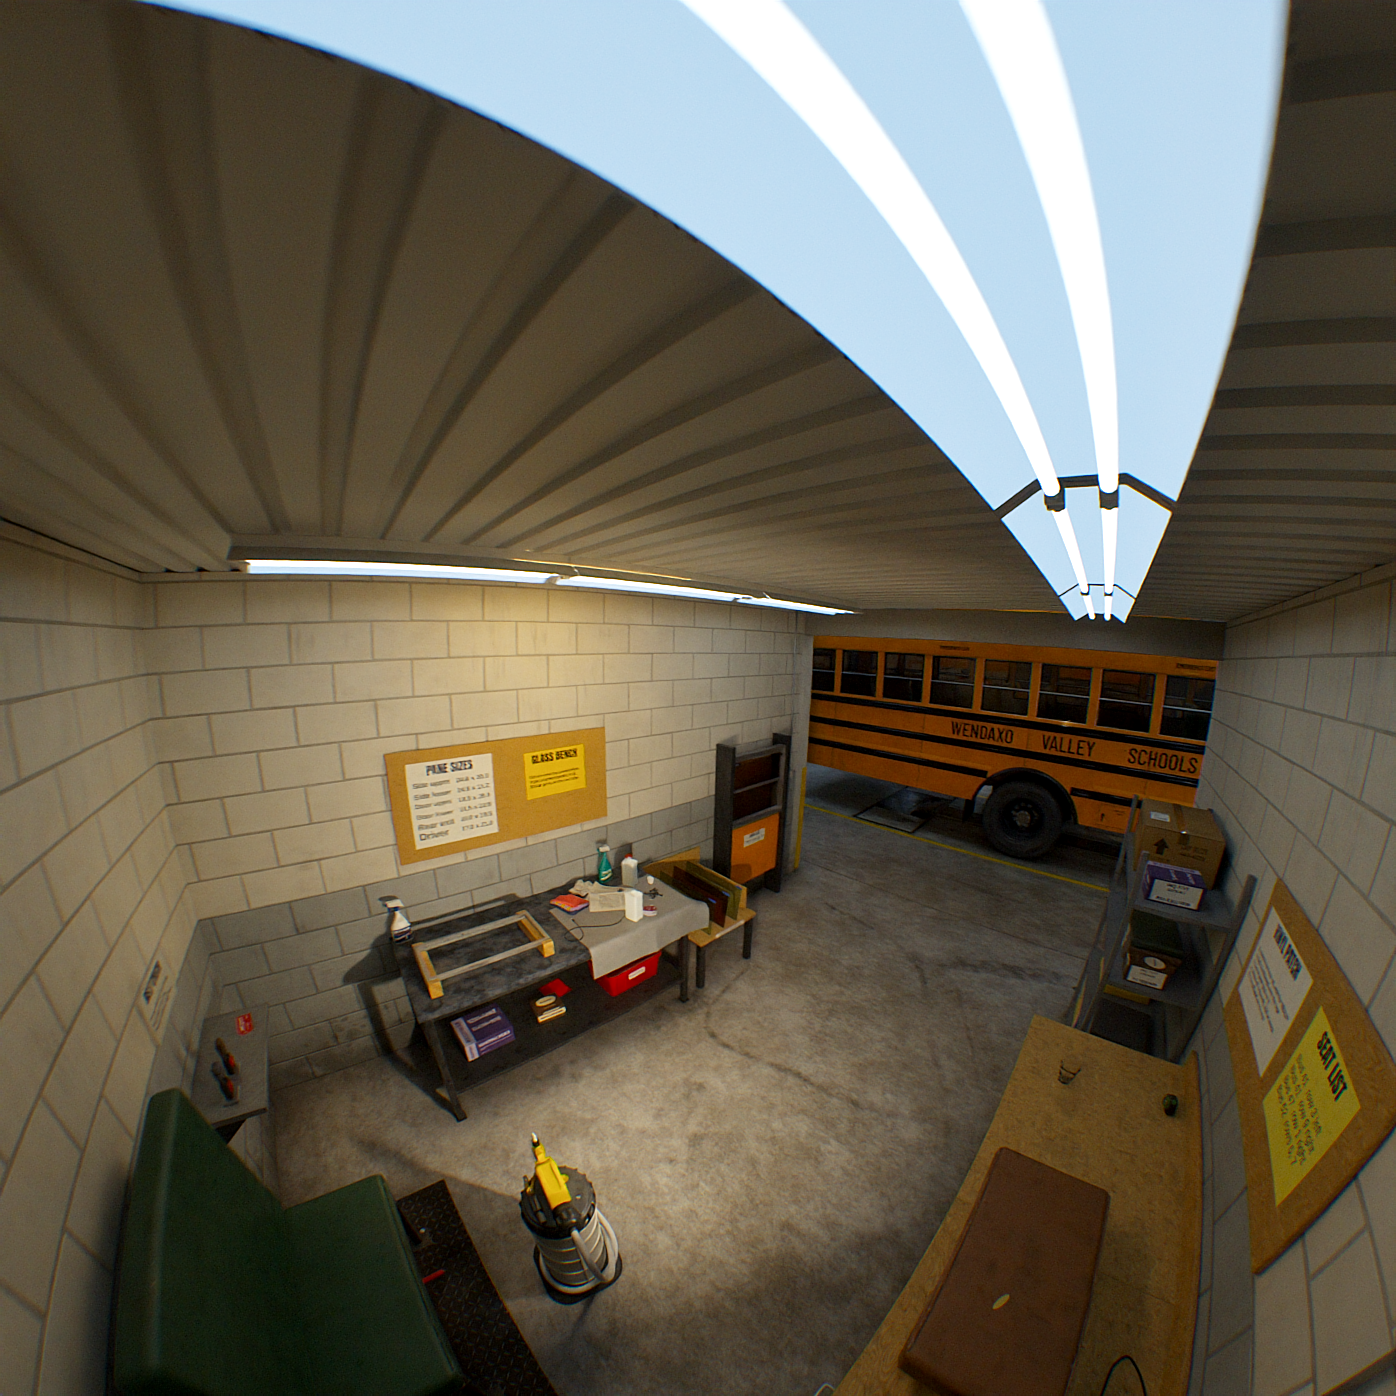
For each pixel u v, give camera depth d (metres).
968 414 0.444
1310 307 0.175
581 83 0.116
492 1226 1.352
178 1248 0.346
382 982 2.185
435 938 2.274
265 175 0.152
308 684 1.845
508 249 0.288
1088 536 0.887
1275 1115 0.564
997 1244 0.730
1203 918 1.356
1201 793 2.260
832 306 0.281
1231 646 1.962
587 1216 1.134
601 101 0.127
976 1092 2.086
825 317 0.289
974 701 5.386
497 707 2.574
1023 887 4.416
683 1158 1.817
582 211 0.272
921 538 1.324
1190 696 4.986
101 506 0.618
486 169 0.204
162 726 1.382
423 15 0.069
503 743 2.605
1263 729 1.395
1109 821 4.269
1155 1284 0.547
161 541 0.922
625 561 2.081
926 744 5.911
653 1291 1.167
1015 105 0.105
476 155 0.191
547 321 0.398
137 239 0.147
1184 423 0.318
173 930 1.221
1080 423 0.434
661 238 0.291
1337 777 0.776
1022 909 3.996
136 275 0.176
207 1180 0.544
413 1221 1.132
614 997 2.750
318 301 0.295
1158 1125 1.026
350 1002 2.050
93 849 0.806
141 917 1.002
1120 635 2.602
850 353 0.329
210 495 0.743
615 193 0.256
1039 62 0.080
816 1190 1.628
